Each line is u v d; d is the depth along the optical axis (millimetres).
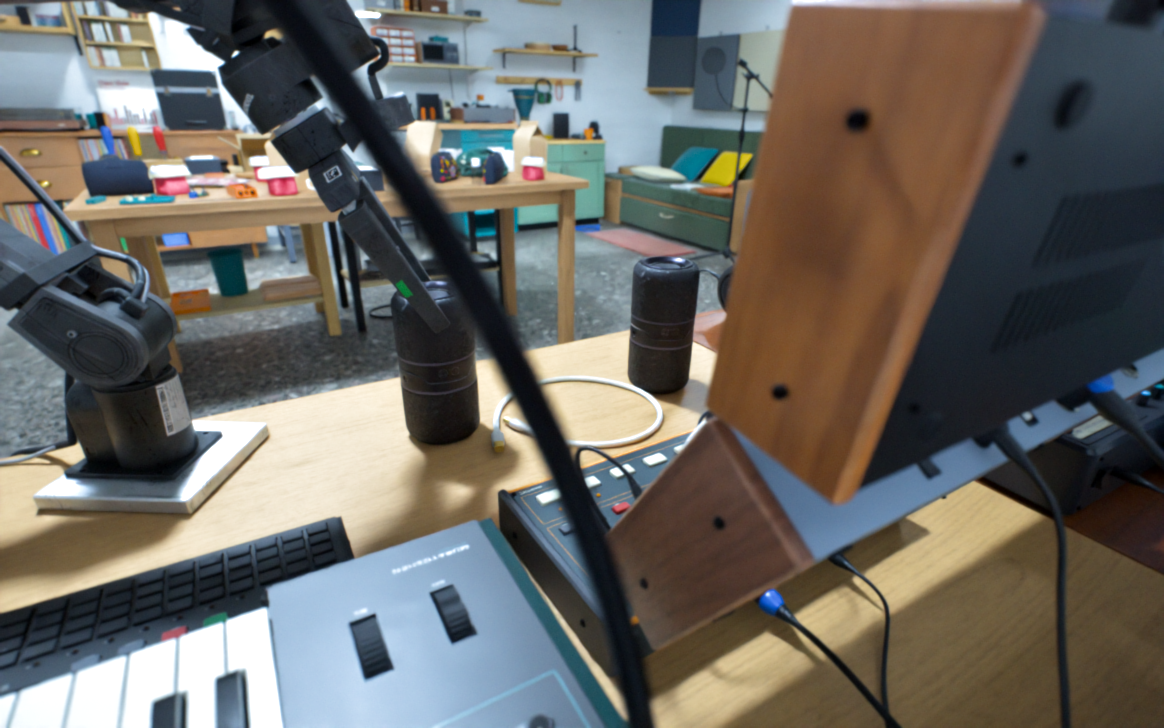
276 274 3895
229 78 441
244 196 1863
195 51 3962
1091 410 324
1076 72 143
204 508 522
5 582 440
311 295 2857
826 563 474
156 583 402
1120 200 195
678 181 5222
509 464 594
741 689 371
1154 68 162
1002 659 395
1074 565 477
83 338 472
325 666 268
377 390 737
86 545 477
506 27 4918
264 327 3013
